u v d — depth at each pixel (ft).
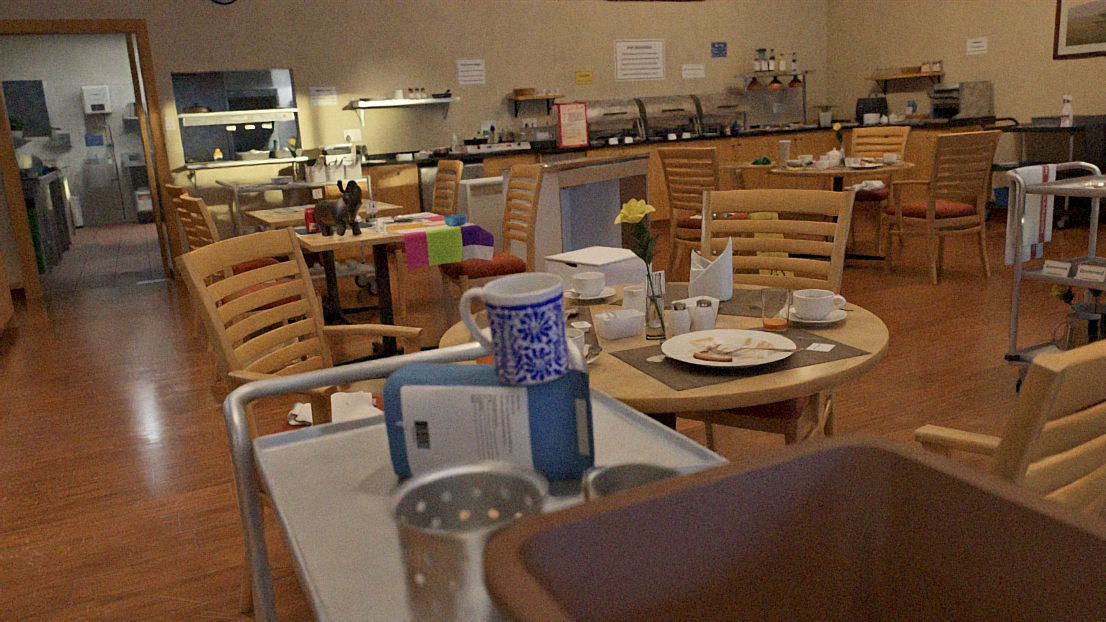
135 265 27.602
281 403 12.865
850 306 6.938
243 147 34.304
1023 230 10.622
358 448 3.469
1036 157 26.067
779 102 32.599
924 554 1.871
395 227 13.896
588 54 28.766
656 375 5.451
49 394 14.039
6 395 14.128
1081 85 24.516
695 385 5.213
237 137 34.448
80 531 9.050
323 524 2.826
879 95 31.147
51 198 31.881
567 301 7.743
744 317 6.790
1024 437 2.952
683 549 1.816
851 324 6.394
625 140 27.308
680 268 21.575
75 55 39.879
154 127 23.407
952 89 26.899
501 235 21.147
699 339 5.995
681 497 1.804
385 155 26.298
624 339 6.357
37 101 31.168
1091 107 24.354
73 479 10.452
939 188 17.885
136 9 22.777
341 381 3.786
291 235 8.002
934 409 11.044
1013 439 2.985
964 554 1.779
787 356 5.686
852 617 2.015
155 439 11.660
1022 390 2.918
